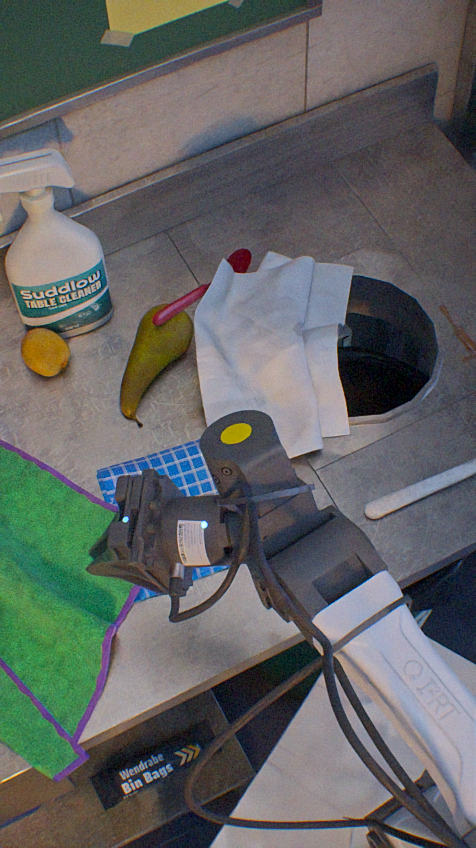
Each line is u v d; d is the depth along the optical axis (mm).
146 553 871
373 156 1428
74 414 1257
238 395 1230
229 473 827
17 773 1068
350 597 792
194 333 1305
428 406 1252
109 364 1287
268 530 836
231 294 1315
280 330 1242
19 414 1259
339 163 1424
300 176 1415
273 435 831
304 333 1269
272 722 1967
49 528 1187
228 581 859
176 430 1245
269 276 1306
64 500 1202
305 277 1295
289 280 1284
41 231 1156
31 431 1248
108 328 1311
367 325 1853
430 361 1336
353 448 1229
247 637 1130
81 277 1218
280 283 1280
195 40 1152
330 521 838
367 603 788
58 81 1108
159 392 1268
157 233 1376
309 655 1704
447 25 1344
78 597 1148
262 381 1250
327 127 1367
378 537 1178
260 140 1328
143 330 1244
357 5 1244
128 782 1683
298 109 1342
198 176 1326
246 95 1279
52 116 1131
